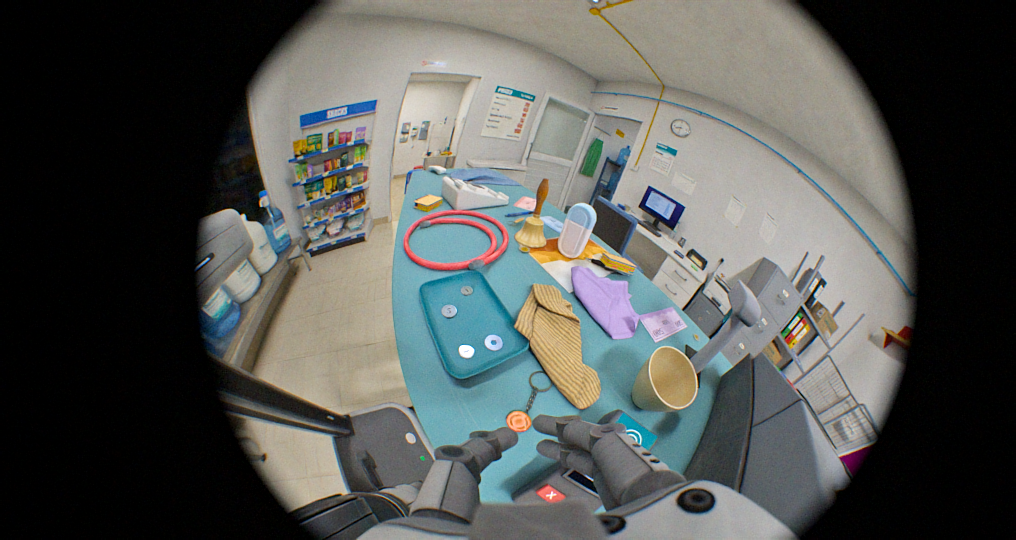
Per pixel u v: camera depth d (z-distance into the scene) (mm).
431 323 209
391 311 963
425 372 161
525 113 1935
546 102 1836
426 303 231
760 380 117
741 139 835
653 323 361
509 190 791
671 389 206
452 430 120
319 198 534
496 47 873
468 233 421
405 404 562
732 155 1032
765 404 71
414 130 2593
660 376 231
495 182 841
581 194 3726
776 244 856
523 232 448
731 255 1387
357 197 1002
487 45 793
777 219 787
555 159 2602
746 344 894
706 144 1245
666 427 171
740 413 104
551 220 624
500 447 72
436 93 2241
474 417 144
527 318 269
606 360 262
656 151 1788
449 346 200
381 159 1140
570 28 598
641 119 1756
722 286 1272
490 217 492
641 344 306
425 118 2612
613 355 273
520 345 238
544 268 400
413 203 468
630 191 2265
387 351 739
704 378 258
